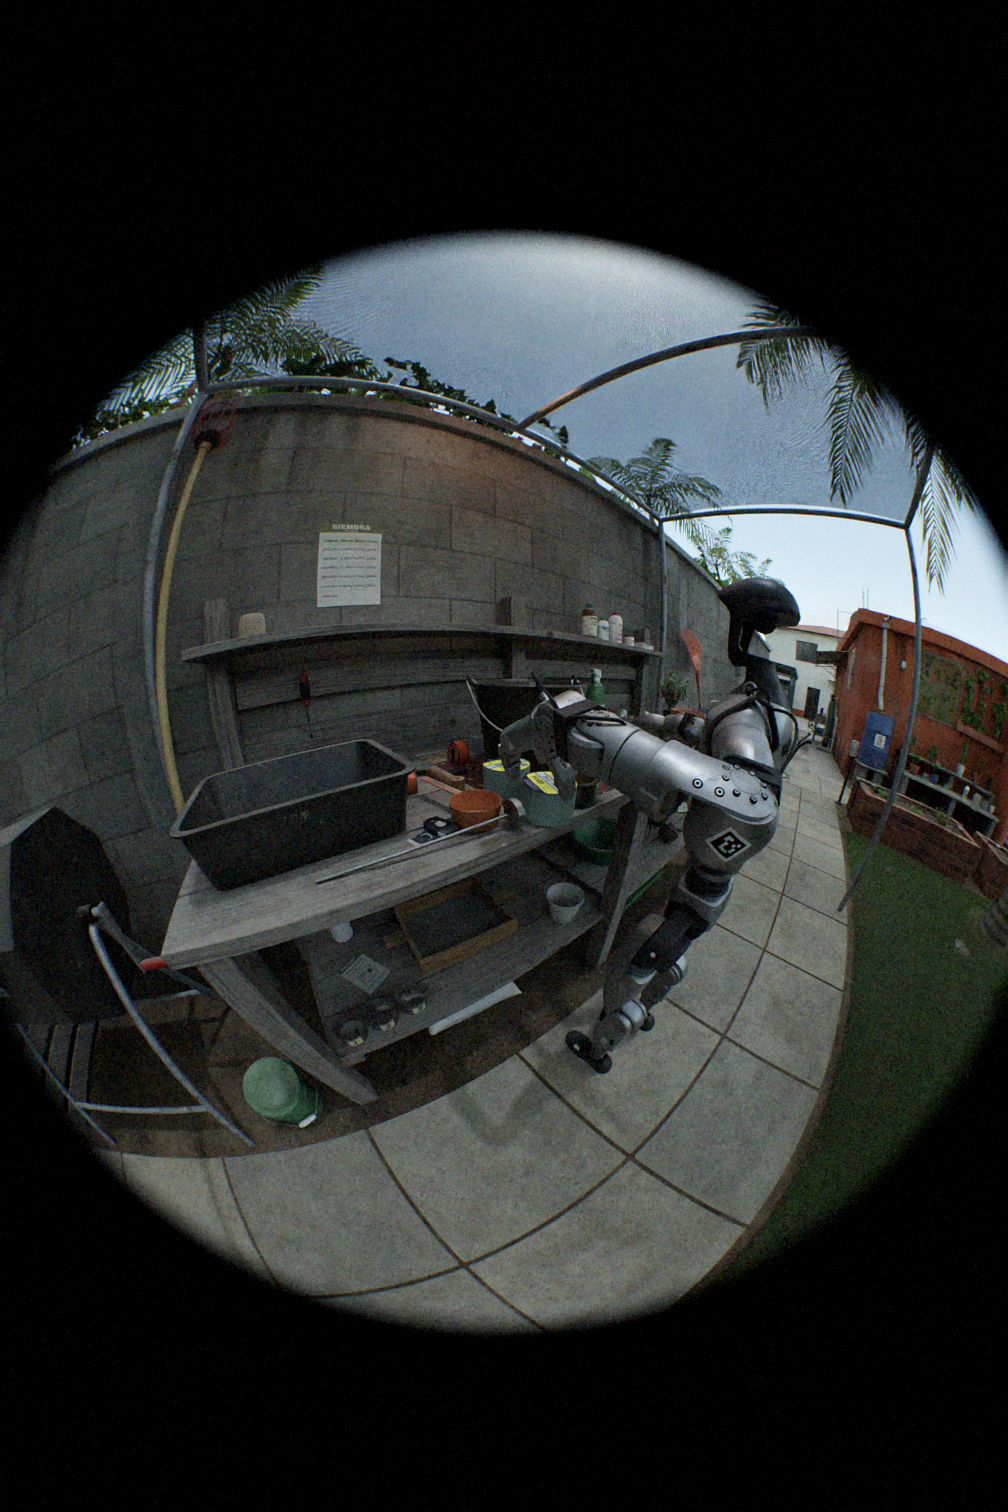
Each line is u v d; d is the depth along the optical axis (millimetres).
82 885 234
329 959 785
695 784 189
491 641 1151
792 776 3284
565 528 1157
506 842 510
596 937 1076
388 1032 590
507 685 661
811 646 12161
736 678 3500
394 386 423
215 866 313
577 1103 589
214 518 413
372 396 656
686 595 2010
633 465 959
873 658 2373
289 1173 230
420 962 757
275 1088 413
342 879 404
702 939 1163
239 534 493
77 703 288
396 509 747
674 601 1907
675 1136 405
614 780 248
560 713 273
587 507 1180
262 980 354
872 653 2362
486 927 972
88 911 210
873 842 861
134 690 442
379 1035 578
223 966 273
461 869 459
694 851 212
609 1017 599
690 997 895
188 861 672
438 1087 651
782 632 13526
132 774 492
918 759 1766
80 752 329
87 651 272
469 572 993
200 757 648
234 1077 464
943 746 1387
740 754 223
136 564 299
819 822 2033
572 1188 316
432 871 435
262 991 331
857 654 2910
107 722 393
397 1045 781
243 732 723
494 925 981
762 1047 584
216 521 423
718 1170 234
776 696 314
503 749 430
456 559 945
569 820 569
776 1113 321
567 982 1059
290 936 315
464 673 1092
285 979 944
